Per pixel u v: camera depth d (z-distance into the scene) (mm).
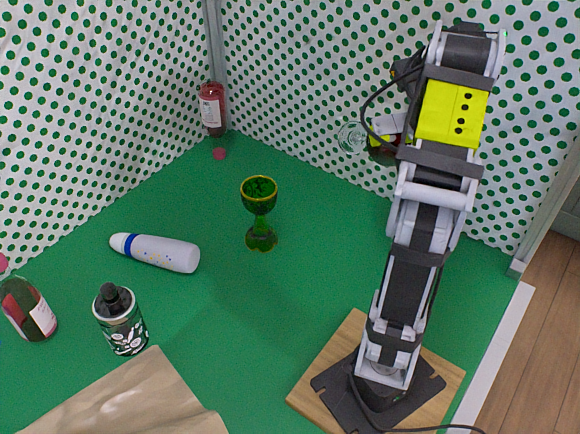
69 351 828
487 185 919
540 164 832
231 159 1196
